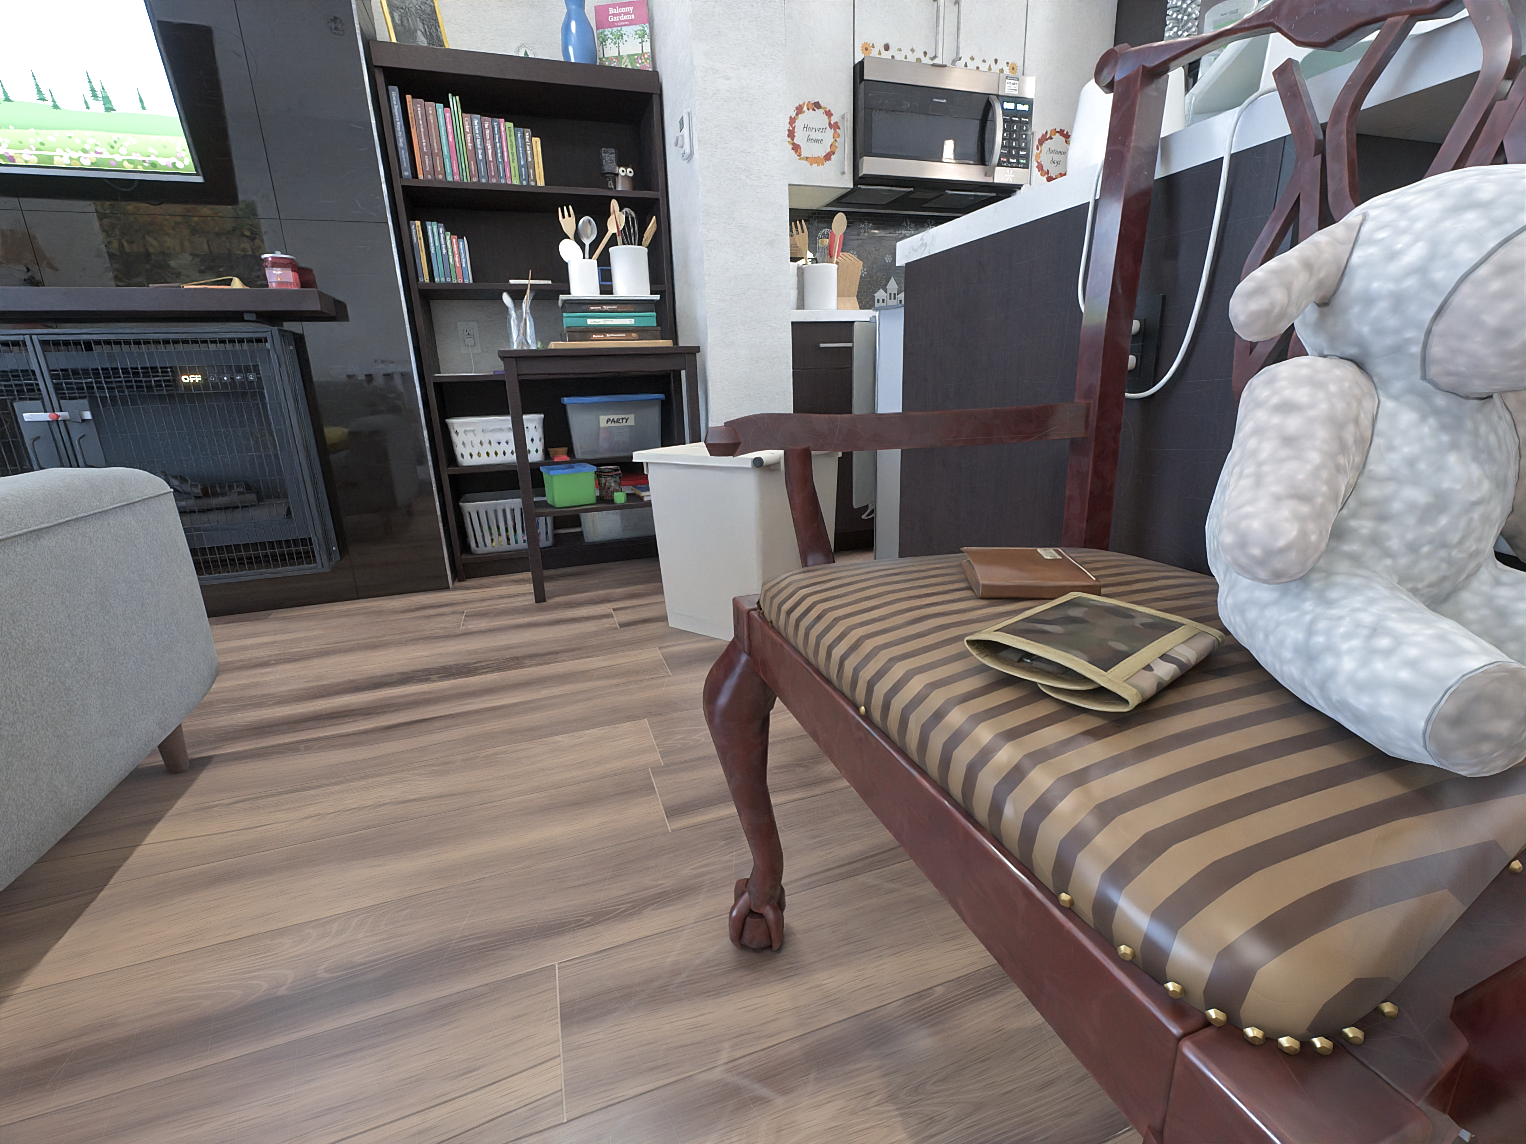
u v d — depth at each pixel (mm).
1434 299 312
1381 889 248
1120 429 744
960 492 1130
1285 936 231
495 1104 647
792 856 970
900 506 1323
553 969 796
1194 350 708
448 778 1199
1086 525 755
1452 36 492
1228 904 242
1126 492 812
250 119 1882
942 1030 704
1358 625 315
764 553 1656
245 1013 753
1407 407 339
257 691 1587
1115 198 702
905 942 815
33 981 806
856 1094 644
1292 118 556
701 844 1002
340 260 2029
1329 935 231
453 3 2267
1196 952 237
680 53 2024
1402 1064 220
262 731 1394
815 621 547
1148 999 246
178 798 1169
